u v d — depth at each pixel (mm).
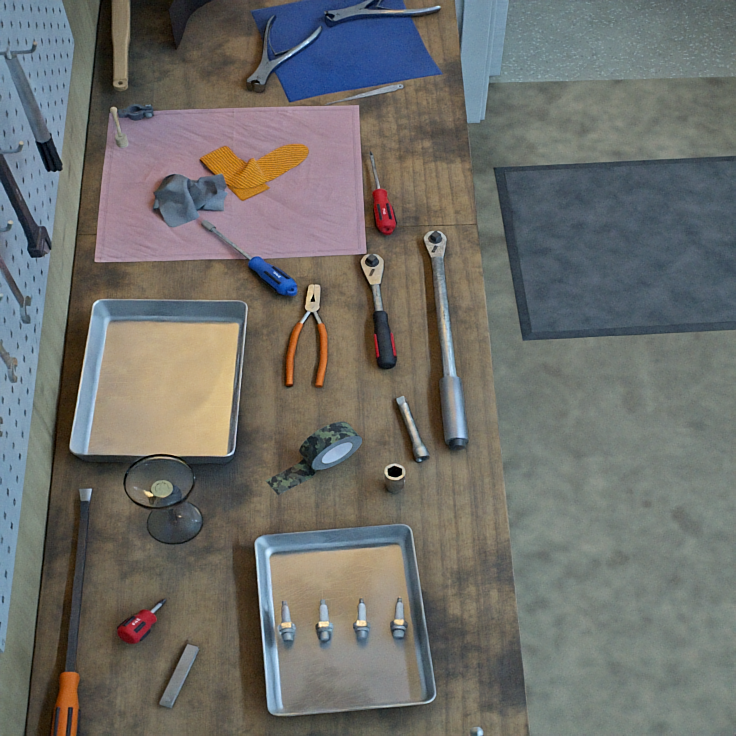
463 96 2572
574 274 3414
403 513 2094
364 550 2057
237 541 2072
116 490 2122
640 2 3955
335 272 2349
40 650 1980
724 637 2893
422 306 2307
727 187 3563
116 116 2437
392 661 1961
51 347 2181
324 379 2229
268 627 1983
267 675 1918
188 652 1965
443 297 2289
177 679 1943
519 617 2923
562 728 2790
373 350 2259
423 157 2490
